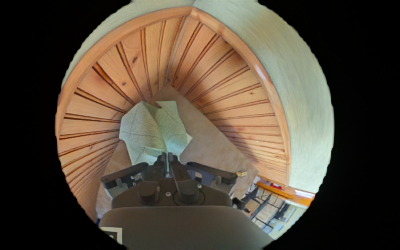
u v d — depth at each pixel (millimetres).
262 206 770
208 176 82
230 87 226
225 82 225
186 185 52
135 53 113
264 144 309
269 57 92
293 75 77
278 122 172
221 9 57
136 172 72
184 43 178
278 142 234
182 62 255
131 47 91
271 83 123
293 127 147
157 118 234
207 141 323
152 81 299
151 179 57
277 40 53
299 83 75
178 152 254
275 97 135
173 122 236
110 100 151
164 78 384
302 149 145
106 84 106
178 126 237
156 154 153
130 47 89
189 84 341
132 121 212
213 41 137
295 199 549
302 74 58
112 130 260
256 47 94
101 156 255
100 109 131
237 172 376
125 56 100
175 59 256
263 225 828
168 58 244
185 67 267
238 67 159
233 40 102
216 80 238
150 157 191
